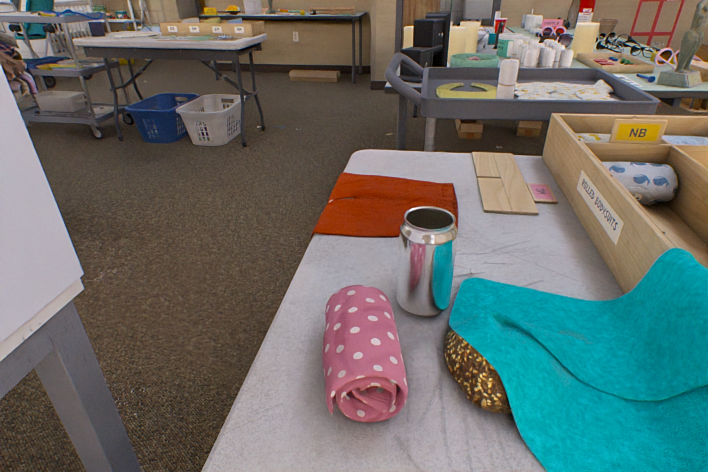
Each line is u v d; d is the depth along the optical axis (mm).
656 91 1558
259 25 3312
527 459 374
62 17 3091
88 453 565
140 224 2302
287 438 393
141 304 1731
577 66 1989
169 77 5816
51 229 435
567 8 4384
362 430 399
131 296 1776
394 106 4397
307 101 4618
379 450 382
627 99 1161
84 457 571
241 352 1500
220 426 1253
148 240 2159
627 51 2337
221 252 2055
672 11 4273
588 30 2110
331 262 637
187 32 3256
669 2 4242
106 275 1905
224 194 2617
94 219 2356
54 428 1259
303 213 2392
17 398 1352
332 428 401
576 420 402
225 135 3390
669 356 416
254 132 3688
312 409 419
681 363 398
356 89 5100
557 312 532
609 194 630
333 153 3221
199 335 1574
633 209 558
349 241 687
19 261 403
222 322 1633
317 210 2422
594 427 397
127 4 8153
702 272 422
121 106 3856
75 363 500
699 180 685
